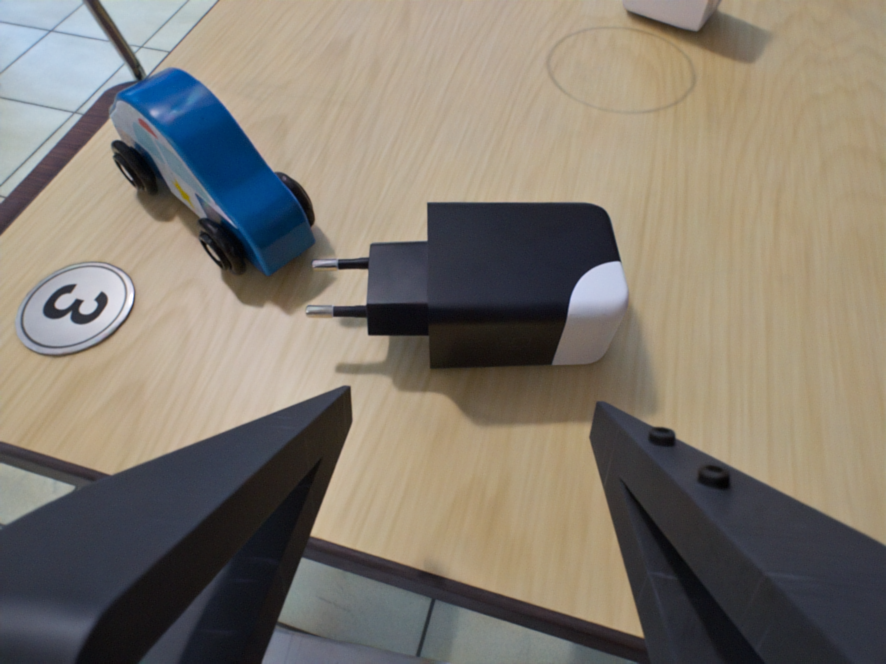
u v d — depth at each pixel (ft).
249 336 0.597
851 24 0.898
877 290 0.618
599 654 2.534
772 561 0.207
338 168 0.734
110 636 0.171
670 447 0.311
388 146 0.756
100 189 0.718
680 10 0.862
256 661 0.287
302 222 0.602
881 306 0.607
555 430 0.535
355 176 0.725
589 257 0.517
